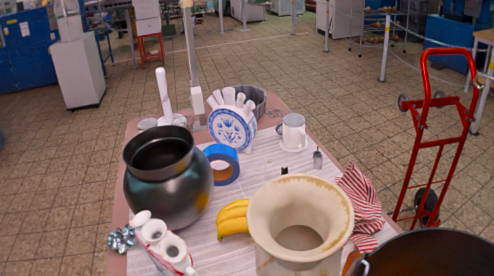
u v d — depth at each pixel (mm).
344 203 365
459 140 1122
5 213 1398
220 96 901
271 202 393
